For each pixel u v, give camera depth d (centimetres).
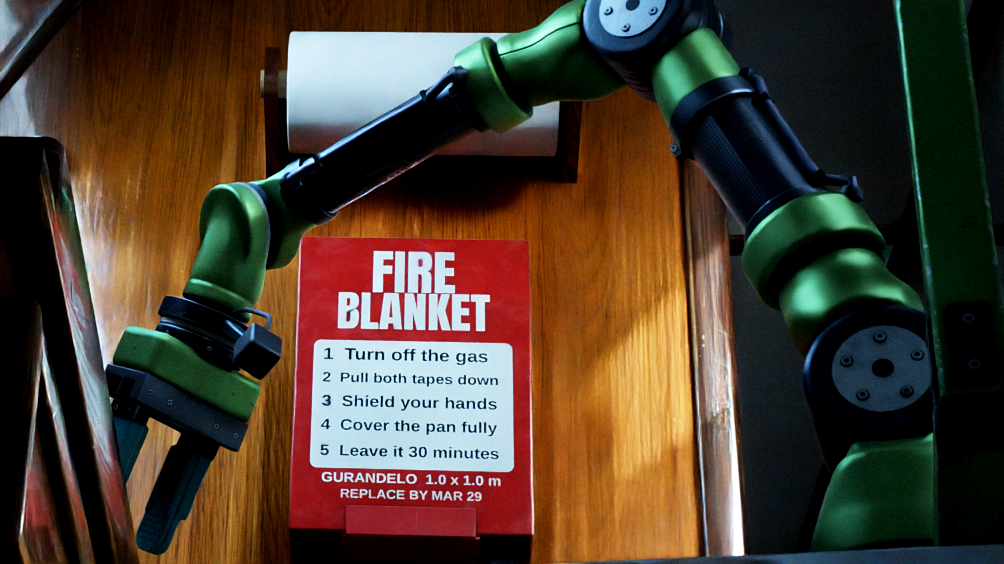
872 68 269.1
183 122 225.0
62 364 114.3
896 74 270.2
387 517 197.3
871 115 276.4
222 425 171.0
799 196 147.0
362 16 230.1
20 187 102.2
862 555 107.9
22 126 225.8
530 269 214.8
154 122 225.2
